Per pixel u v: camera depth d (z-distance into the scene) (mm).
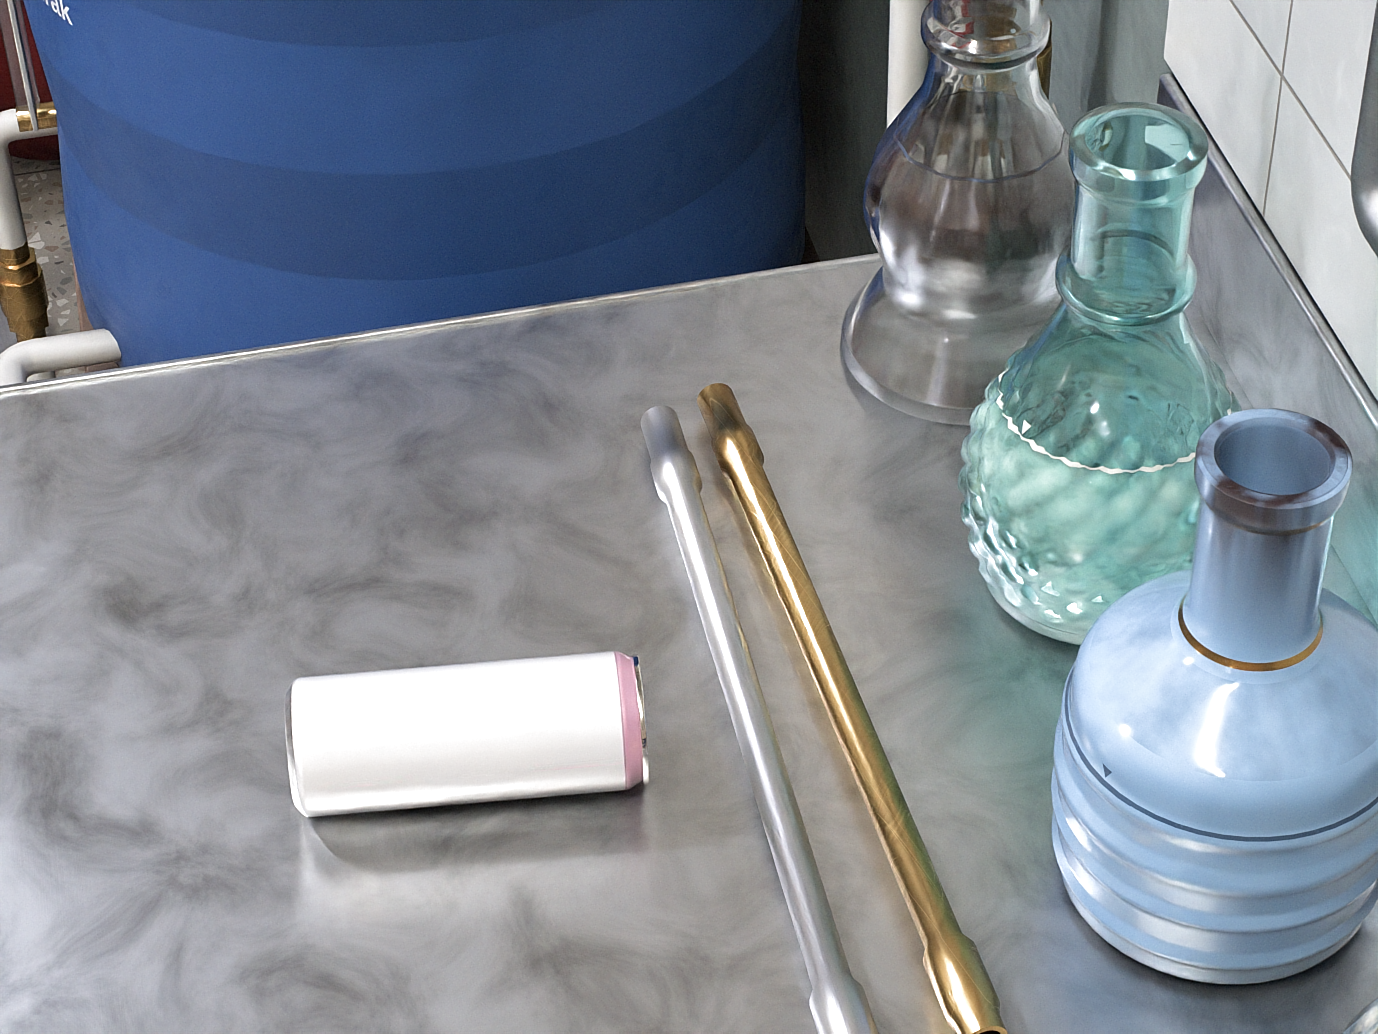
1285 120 1344
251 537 1377
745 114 2027
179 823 1245
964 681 1298
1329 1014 1159
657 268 2030
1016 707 1286
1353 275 1295
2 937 1201
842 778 1257
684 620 1330
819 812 1243
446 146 1892
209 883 1220
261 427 1436
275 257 1969
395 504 1392
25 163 3137
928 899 1182
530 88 1882
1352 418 1306
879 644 1316
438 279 1968
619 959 1186
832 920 1180
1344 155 1283
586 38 1880
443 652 1318
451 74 1862
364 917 1205
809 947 1168
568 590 1346
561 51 1876
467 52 1855
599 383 1456
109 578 1358
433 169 1901
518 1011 1168
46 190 3100
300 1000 1174
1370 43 1151
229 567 1362
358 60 1853
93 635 1330
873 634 1321
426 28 1839
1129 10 1552
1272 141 1364
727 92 1987
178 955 1192
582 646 1319
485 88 1873
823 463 1408
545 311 1498
